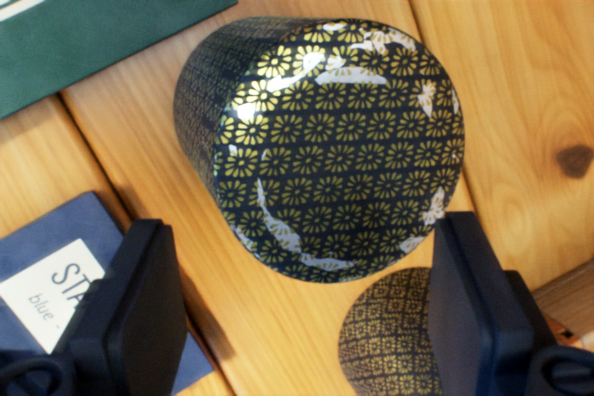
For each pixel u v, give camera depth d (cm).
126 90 23.6
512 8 27.9
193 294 26.9
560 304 31.4
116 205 24.8
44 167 23.4
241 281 27.5
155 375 10.9
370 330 27.5
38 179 23.5
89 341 8.9
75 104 23.2
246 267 27.4
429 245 30.2
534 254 32.5
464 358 10.0
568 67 29.7
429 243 30.1
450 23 27.1
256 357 28.9
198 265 26.6
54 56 20.6
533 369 8.3
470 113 28.7
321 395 30.7
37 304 23.4
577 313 30.4
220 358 28.3
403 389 24.0
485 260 10.3
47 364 8.9
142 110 24.0
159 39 21.5
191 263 26.5
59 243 23.0
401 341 25.5
